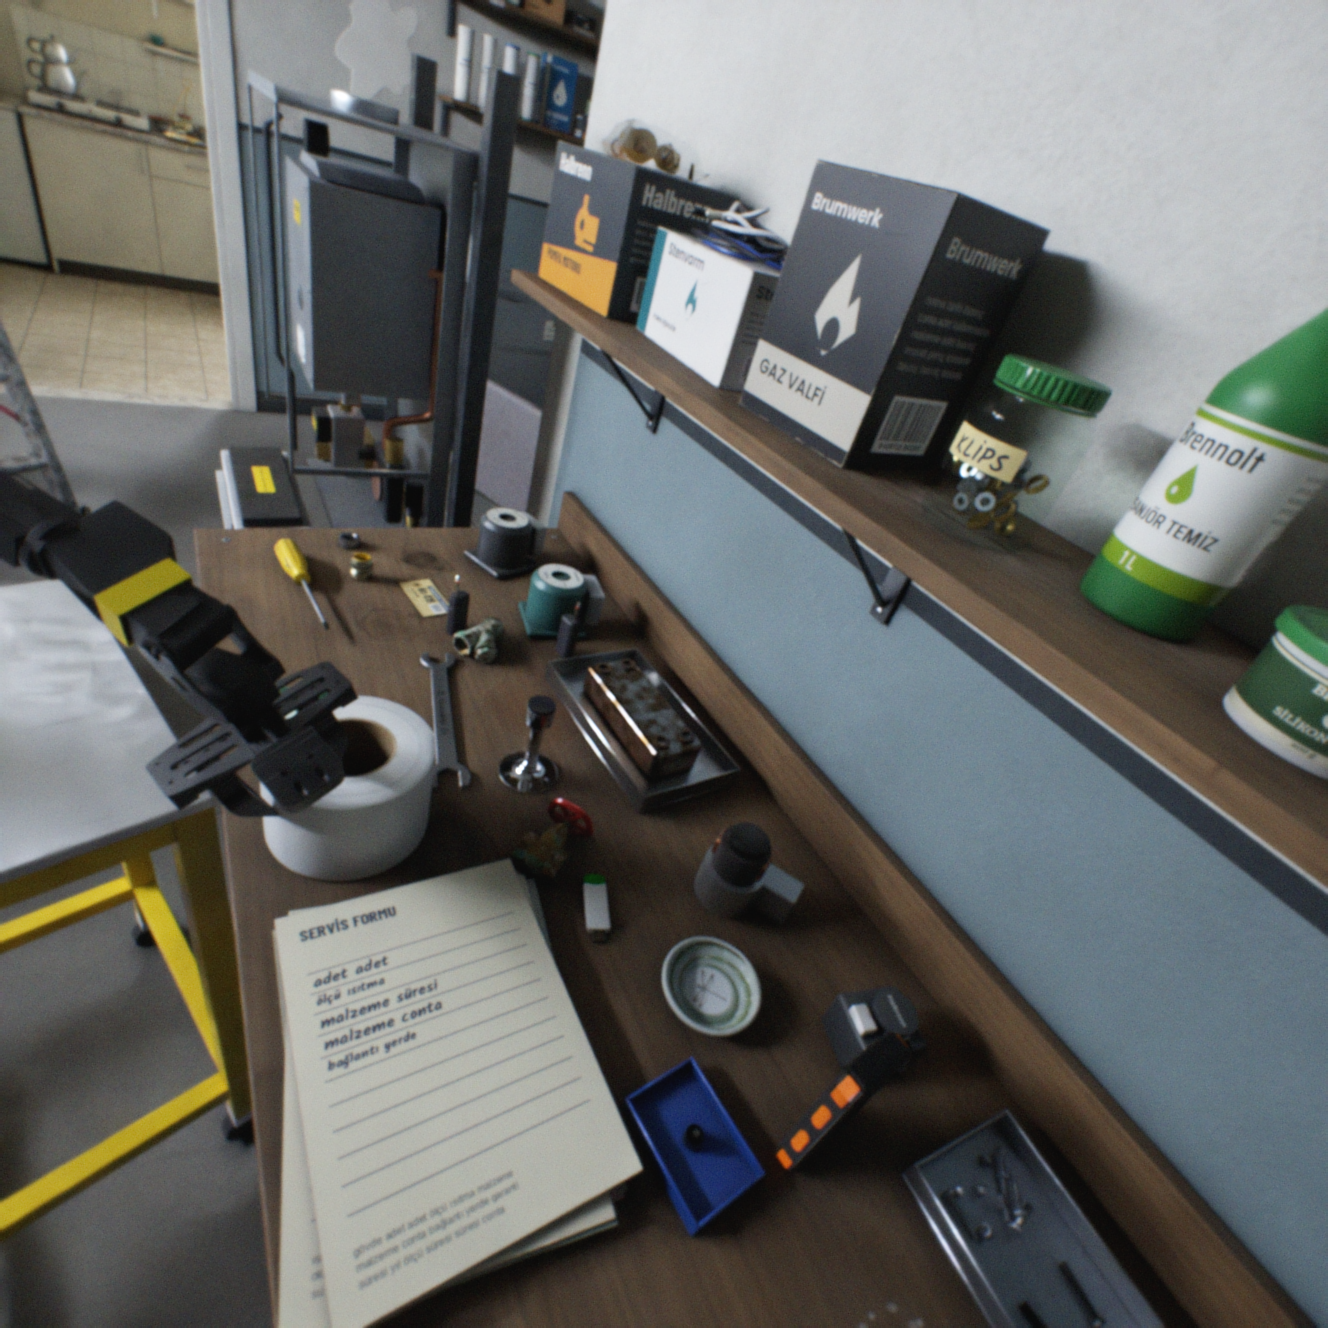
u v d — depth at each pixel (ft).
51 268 14.838
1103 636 1.410
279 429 11.354
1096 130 1.765
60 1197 3.067
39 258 14.409
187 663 1.562
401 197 3.869
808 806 2.822
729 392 2.302
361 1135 1.617
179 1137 3.840
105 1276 3.352
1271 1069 1.661
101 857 2.251
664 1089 1.923
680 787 2.776
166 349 12.858
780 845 2.792
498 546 3.809
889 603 2.431
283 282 3.575
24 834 2.146
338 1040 1.763
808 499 1.780
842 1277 1.693
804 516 2.764
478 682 3.122
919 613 2.359
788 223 2.674
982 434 1.570
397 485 4.548
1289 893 1.597
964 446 1.615
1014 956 2.195
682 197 2.656
